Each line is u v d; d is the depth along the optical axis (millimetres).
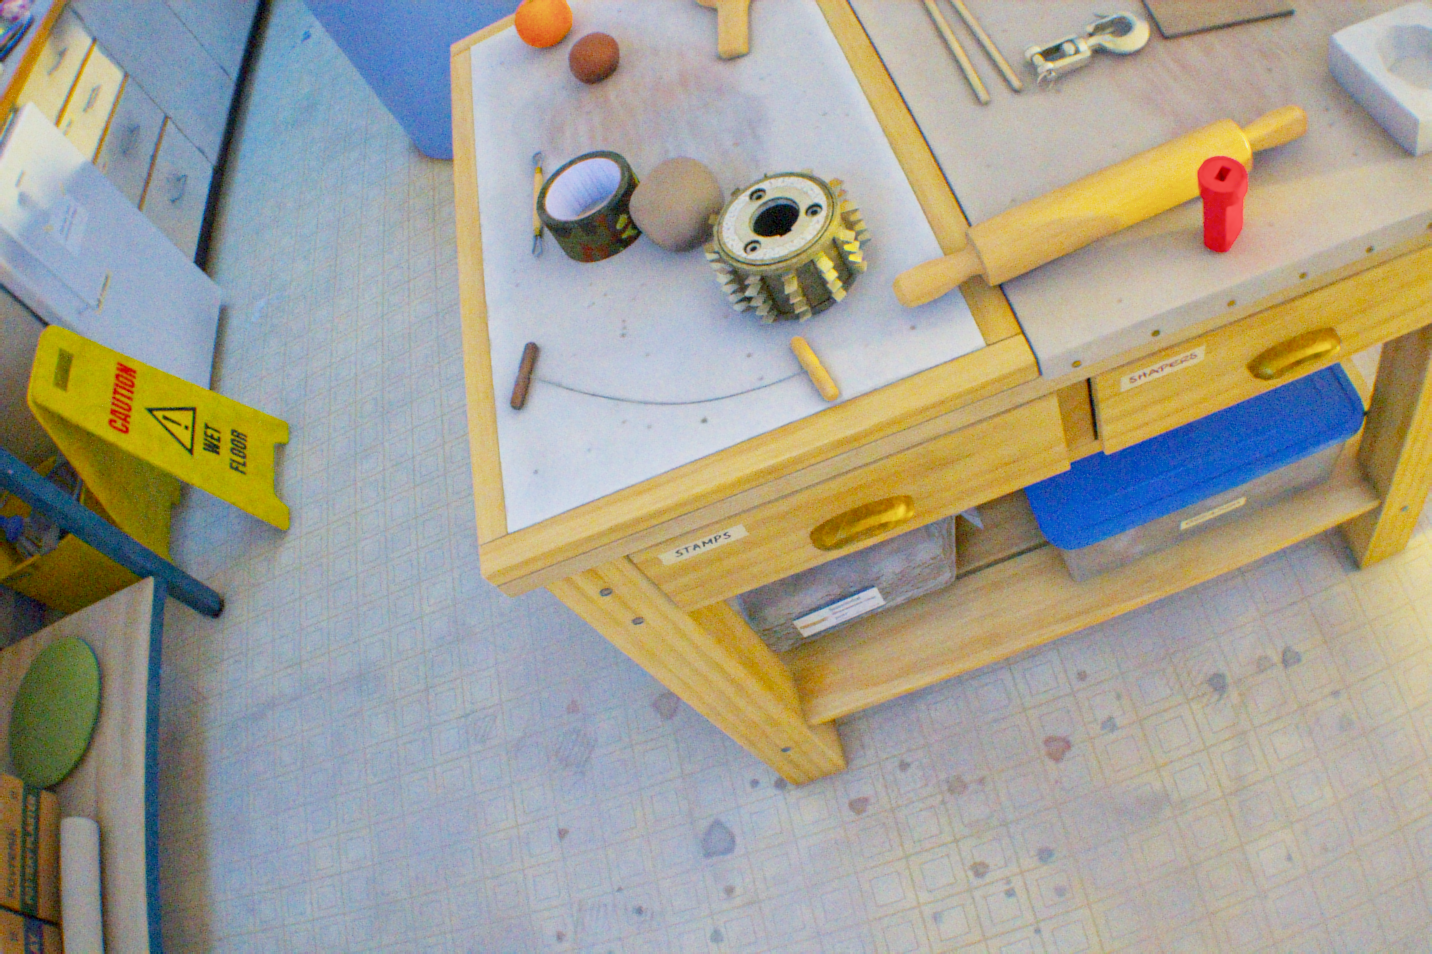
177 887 1841
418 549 2022
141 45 2624
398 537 2055
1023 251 800
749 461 841
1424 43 767
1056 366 803
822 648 1412
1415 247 767
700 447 862
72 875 1567
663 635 1067
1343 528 1410
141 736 1759
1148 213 796
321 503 2180
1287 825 1272
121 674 1854
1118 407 889
